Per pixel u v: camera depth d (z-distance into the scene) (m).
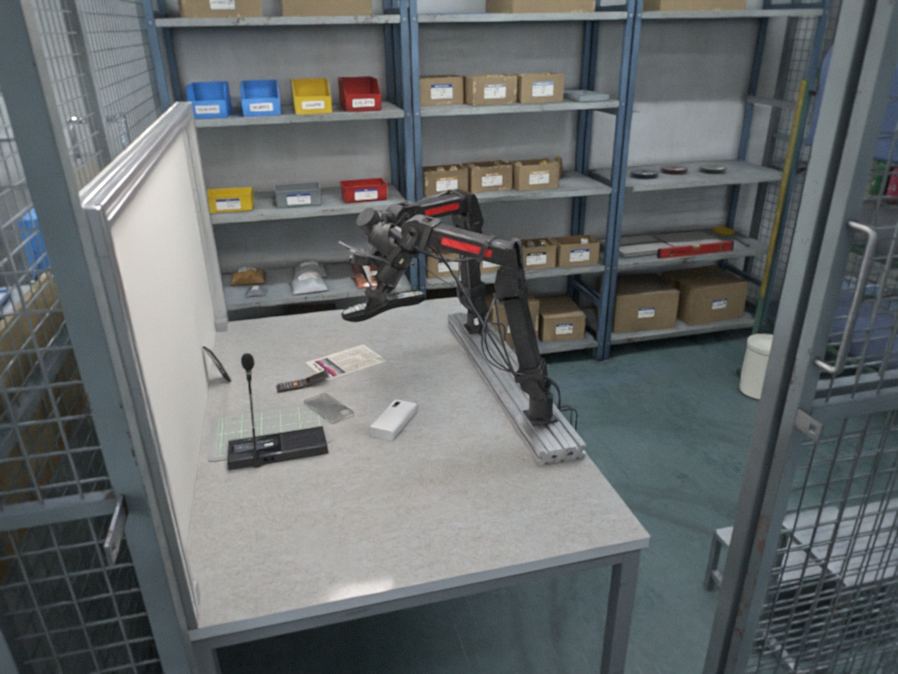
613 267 3.455
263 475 1.584
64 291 0.787
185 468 1.465
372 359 2.122
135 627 1.811
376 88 2.935
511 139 3.523
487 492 1.513
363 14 2.753
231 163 3.237
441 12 3.189
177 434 1.422
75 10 1.751
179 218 1.819
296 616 1.229
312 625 1.261
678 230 3.995
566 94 3.218
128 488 0.912
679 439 2.983
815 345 1.039
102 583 1.589
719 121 3.770
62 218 0.755
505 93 3.039
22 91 0.697
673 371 3.560
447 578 1.283
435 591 1.303
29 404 1.164
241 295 3.145
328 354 2.160
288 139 3.255
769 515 1.185
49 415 1.274
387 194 3.218
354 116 2.847
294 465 1.618
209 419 1.814
